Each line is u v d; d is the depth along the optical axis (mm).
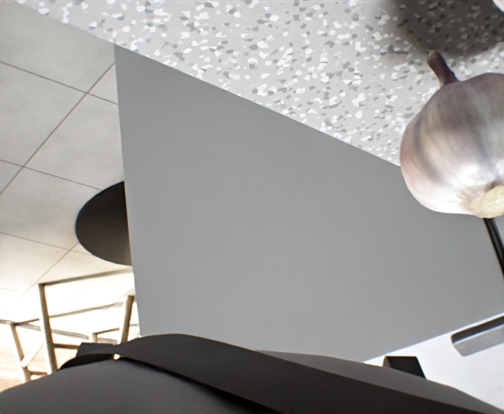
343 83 281
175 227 900
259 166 884
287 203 846
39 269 2197
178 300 856
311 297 785
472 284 715
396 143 321
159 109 993
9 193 1850
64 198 1912
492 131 217
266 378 55
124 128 1008
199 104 966
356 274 774
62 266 2205
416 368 93
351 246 790
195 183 915
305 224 825
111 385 57
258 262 831
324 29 255
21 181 1817
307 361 62
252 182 878
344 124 303
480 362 809
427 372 800
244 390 53
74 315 2497
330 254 796
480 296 707
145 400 54
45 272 2218
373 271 767
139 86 1029
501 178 223
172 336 68
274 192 859
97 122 1685
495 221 731
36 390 59
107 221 2014
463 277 722
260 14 244
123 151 991
